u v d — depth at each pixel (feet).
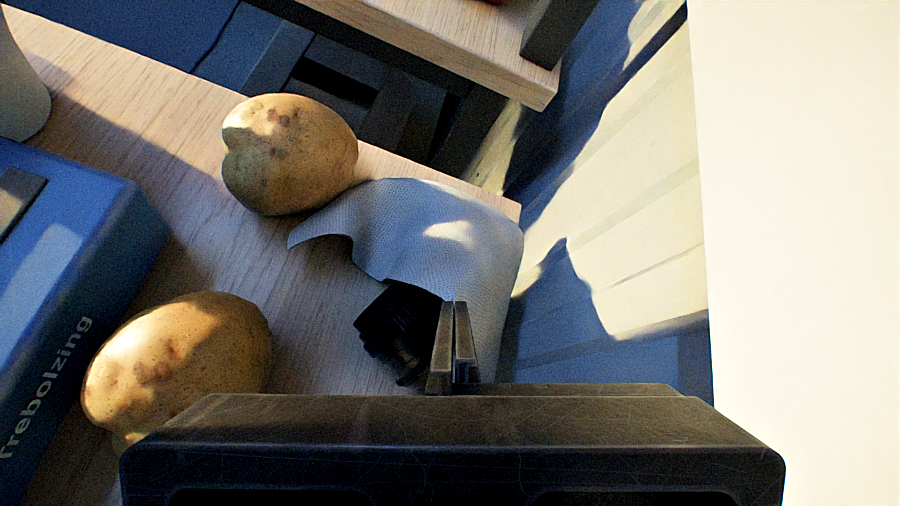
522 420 0.214
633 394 0.275
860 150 0.406
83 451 0.649
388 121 3.476
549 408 0.229
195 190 0.850
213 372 0.563
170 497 0.190
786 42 0.536
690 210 0.772
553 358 1.067
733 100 0.595
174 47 3.948
